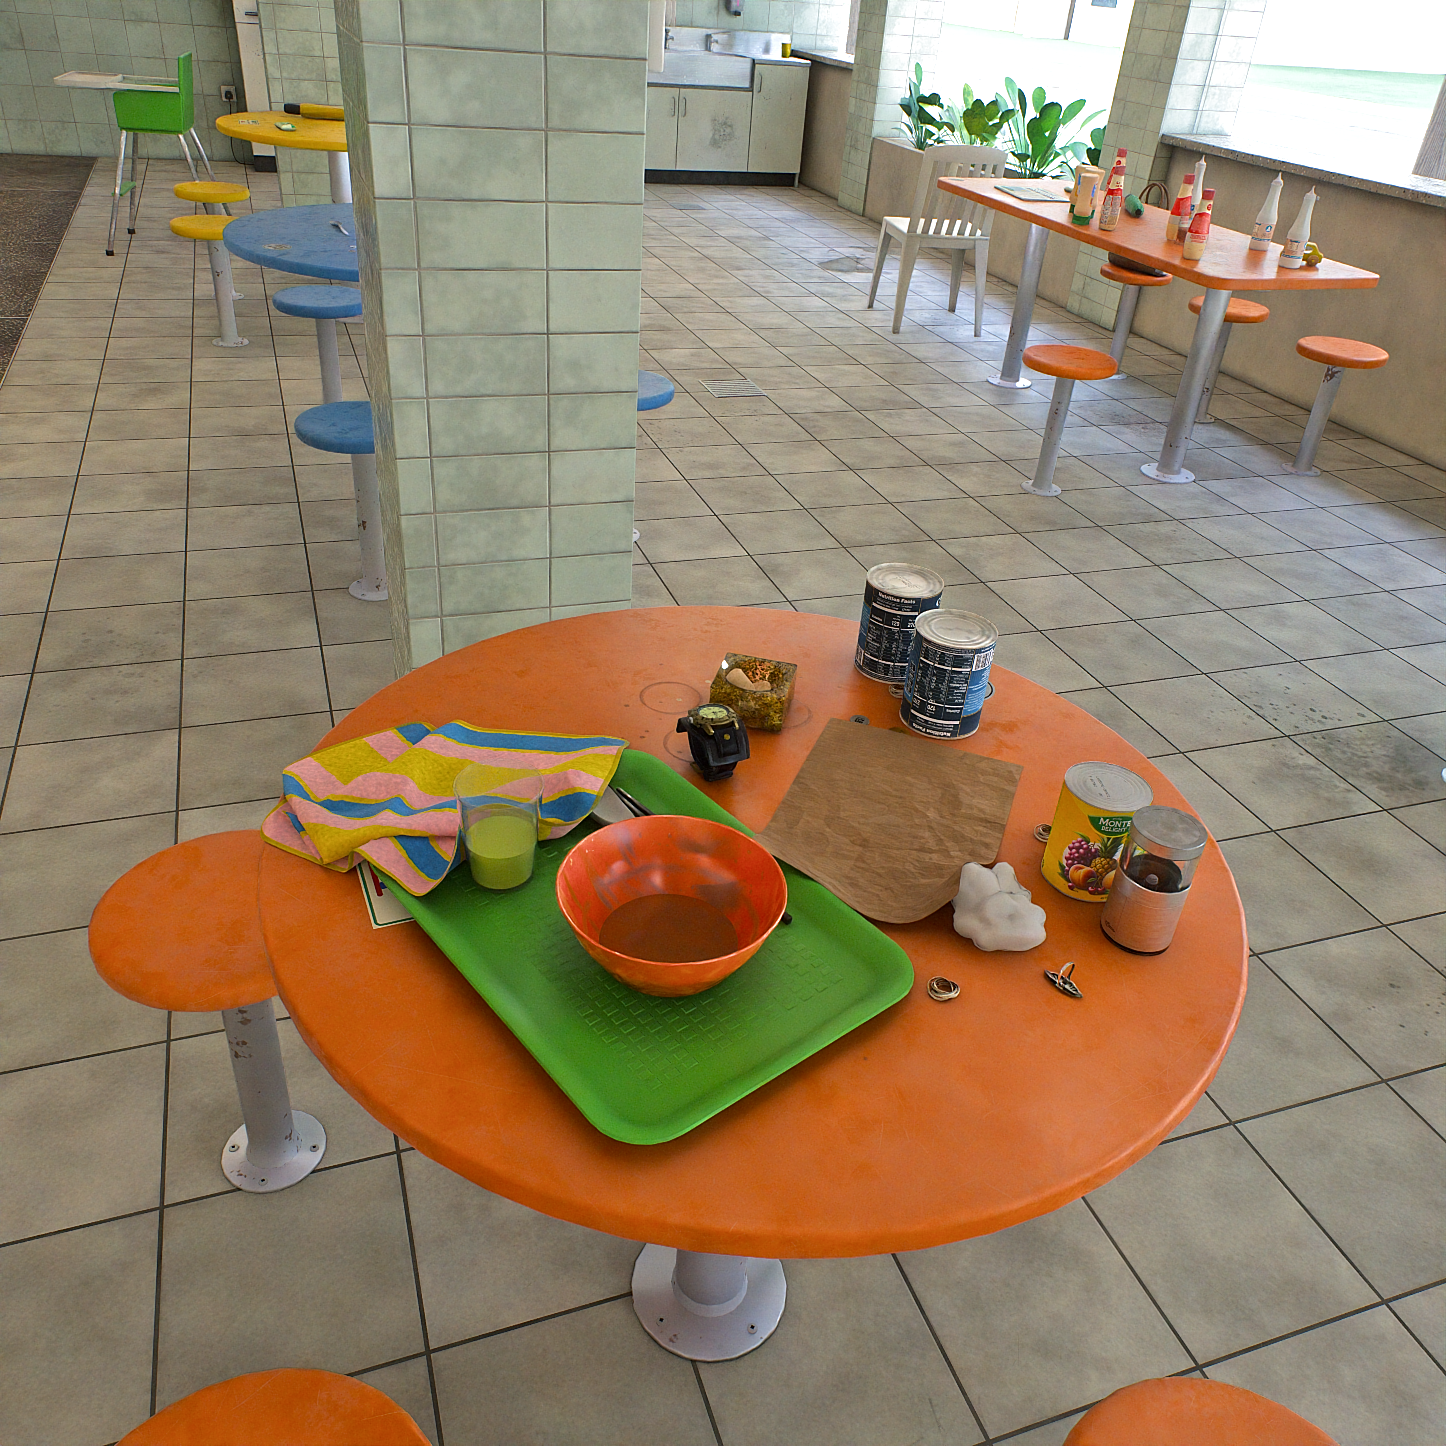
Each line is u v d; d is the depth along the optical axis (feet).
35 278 17.817
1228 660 10.334
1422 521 13.538
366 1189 5.376
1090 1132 2.839
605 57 5.915
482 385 6.542
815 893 3.384
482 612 7.252
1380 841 8.229
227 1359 4.707
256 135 14.955
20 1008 6.113
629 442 7.001
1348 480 14.549
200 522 11.147
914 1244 2.621
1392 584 11.976
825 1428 4.649
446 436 6.621
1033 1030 3.101
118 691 8.642
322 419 9.450
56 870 6.999
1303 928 7.387
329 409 9.651
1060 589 11.311
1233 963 3.377
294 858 3.458
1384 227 15.462
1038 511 12.962
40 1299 4.858
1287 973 7.032
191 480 11.956
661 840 3.320
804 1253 2.587
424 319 6.263
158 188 24.238
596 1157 2.677
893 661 4.515
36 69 25.518
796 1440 4.603
